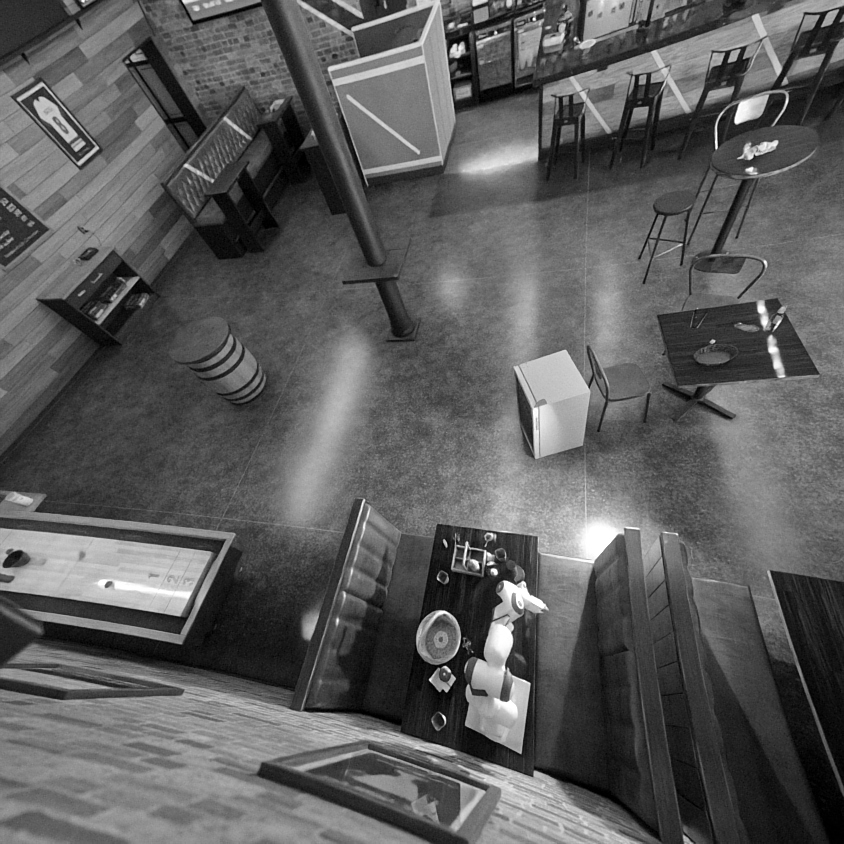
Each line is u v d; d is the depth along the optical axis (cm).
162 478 501.8
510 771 216.3
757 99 426.7
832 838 243.3
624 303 468.8
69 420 606.6
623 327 450.9
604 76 583.8
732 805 179.6
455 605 267.7
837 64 555.6
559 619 276.0
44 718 136.6
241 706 208.9
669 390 396.5
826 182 487.2
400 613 302.6
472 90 832.2
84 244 681.4
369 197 756.1
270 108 800.1
